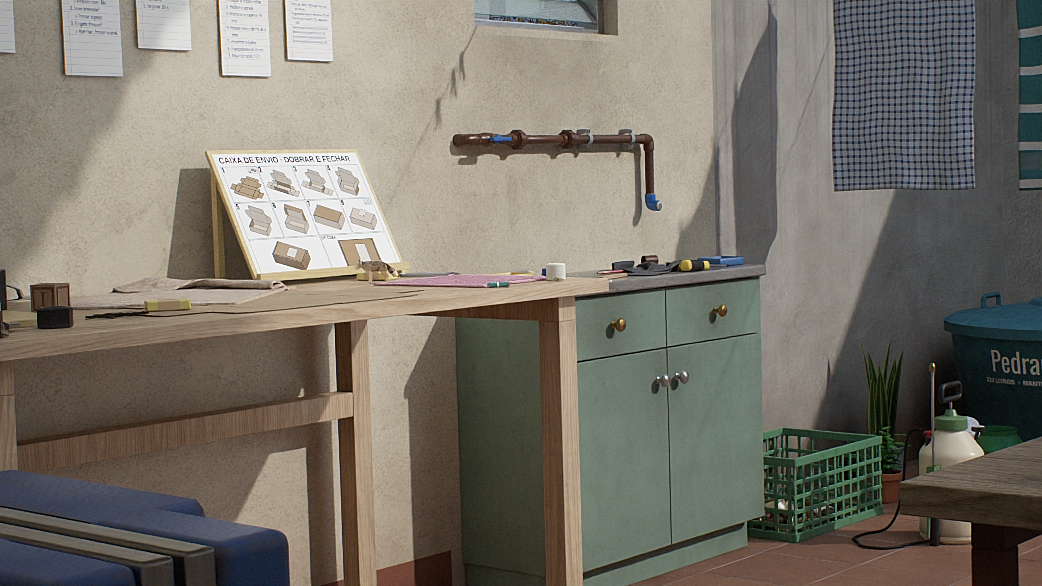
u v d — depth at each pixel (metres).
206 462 3.701
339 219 3.795
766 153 5.371
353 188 3.875
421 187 4.192
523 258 4.489
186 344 3.653
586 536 4.183
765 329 5.386
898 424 6.059
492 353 4.214
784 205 5.457
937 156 5.149
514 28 4.444
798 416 5.546
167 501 0.341
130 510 0.332
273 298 3.164
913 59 5.181
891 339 6.008
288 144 3.861
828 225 5.666
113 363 3.512
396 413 4.141
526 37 4.481
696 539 4.643
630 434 4.311
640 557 4.451
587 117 4.682
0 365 2.496
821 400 5.654
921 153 5.187
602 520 4.230
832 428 5.712
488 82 4.371
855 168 5.339
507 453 4.204
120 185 3.516
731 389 4.655
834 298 5.705
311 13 3.897
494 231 4.400
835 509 5.019
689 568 4.582
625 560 4.402
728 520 4.656
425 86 4.195
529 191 4.502
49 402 3.397
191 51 3.648
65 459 3.305
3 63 3.304
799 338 5.542
